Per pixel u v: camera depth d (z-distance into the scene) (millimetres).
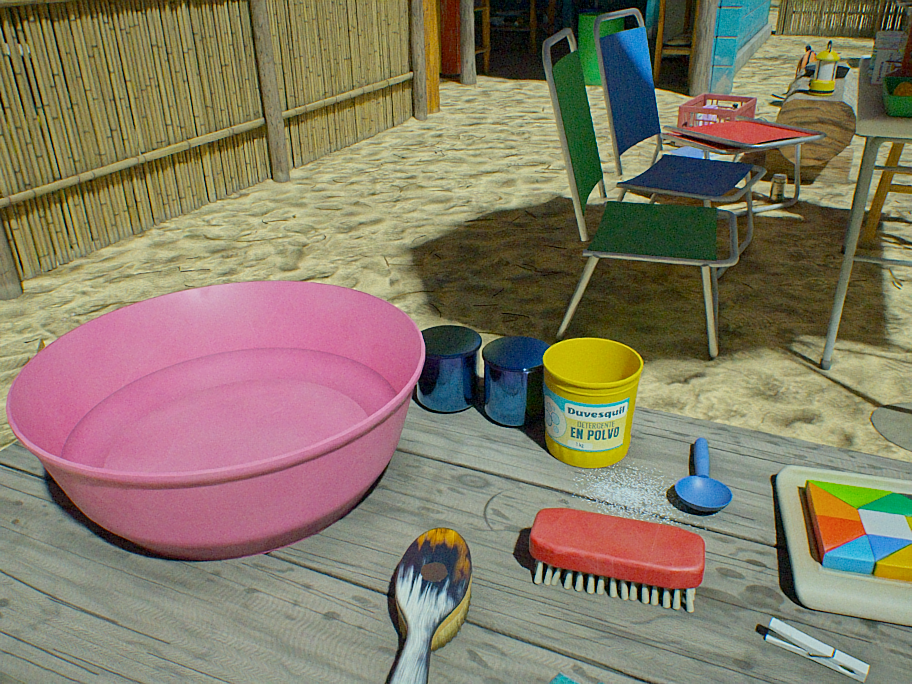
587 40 6470
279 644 647
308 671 623
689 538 684
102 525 712
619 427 832
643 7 9983
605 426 824
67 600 695
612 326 2530
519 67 7676
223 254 3194
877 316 2567
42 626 669
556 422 845
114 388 901
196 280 2952
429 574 666
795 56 8025
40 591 706
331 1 4442
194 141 3607
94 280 2970
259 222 3552
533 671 618
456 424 936
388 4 4973
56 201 3043
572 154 2241
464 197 3843
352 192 3946
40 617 678
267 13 3785
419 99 5397
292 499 684
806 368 2264
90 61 3077
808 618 661
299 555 742
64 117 3014
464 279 2905
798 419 2028
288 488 672
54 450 780
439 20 6985
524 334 2497
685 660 626
